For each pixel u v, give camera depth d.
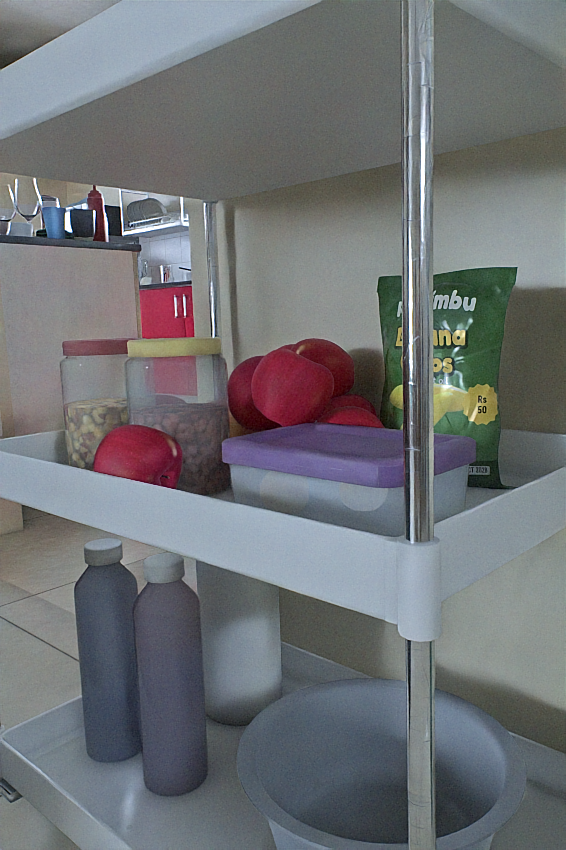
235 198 0.982
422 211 0.337
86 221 2.274
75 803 0.676
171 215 5.116
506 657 0.789
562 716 0.753
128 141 0.634
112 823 0.711
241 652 0.856
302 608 1.000
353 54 0.444
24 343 2.125
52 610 1.472
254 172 0.782
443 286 0.656
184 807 0.730
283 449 0.528
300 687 0.956
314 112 0.564
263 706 0.875
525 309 0.720
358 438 0.588
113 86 0.492
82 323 2.262
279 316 0.955
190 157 0.702
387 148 0.693
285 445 0.567
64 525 2.098
